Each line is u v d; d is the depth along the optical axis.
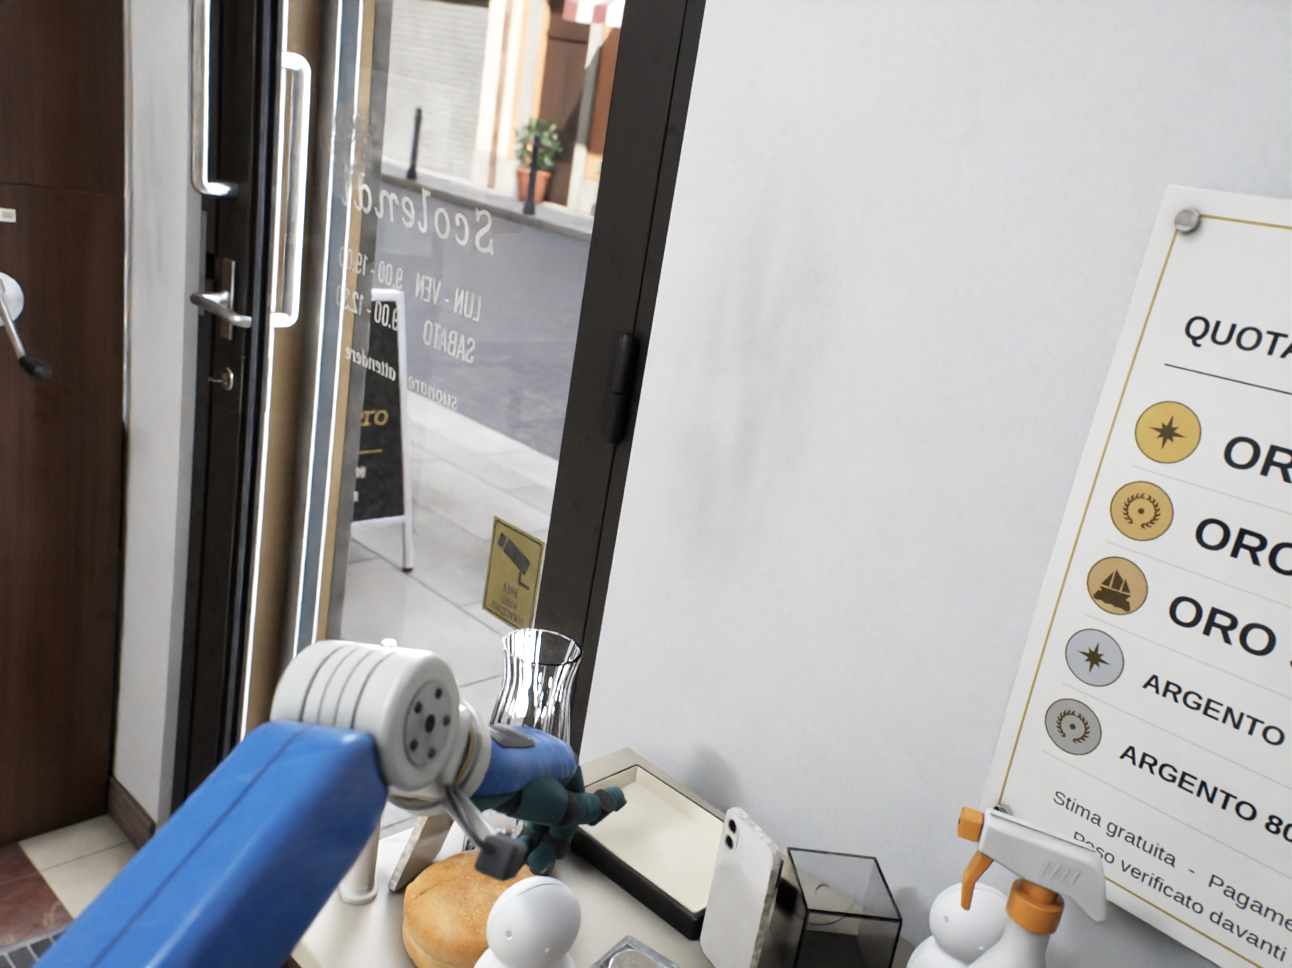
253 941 0.479
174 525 1.978
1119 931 0.898
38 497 1.980
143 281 1.948
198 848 0.488
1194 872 0.838
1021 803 0.922
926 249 0.943
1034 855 0.765
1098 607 0.861
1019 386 0.901
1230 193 0.775
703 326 1.116
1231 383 0.784
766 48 1.032
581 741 1.344
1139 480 0.831
